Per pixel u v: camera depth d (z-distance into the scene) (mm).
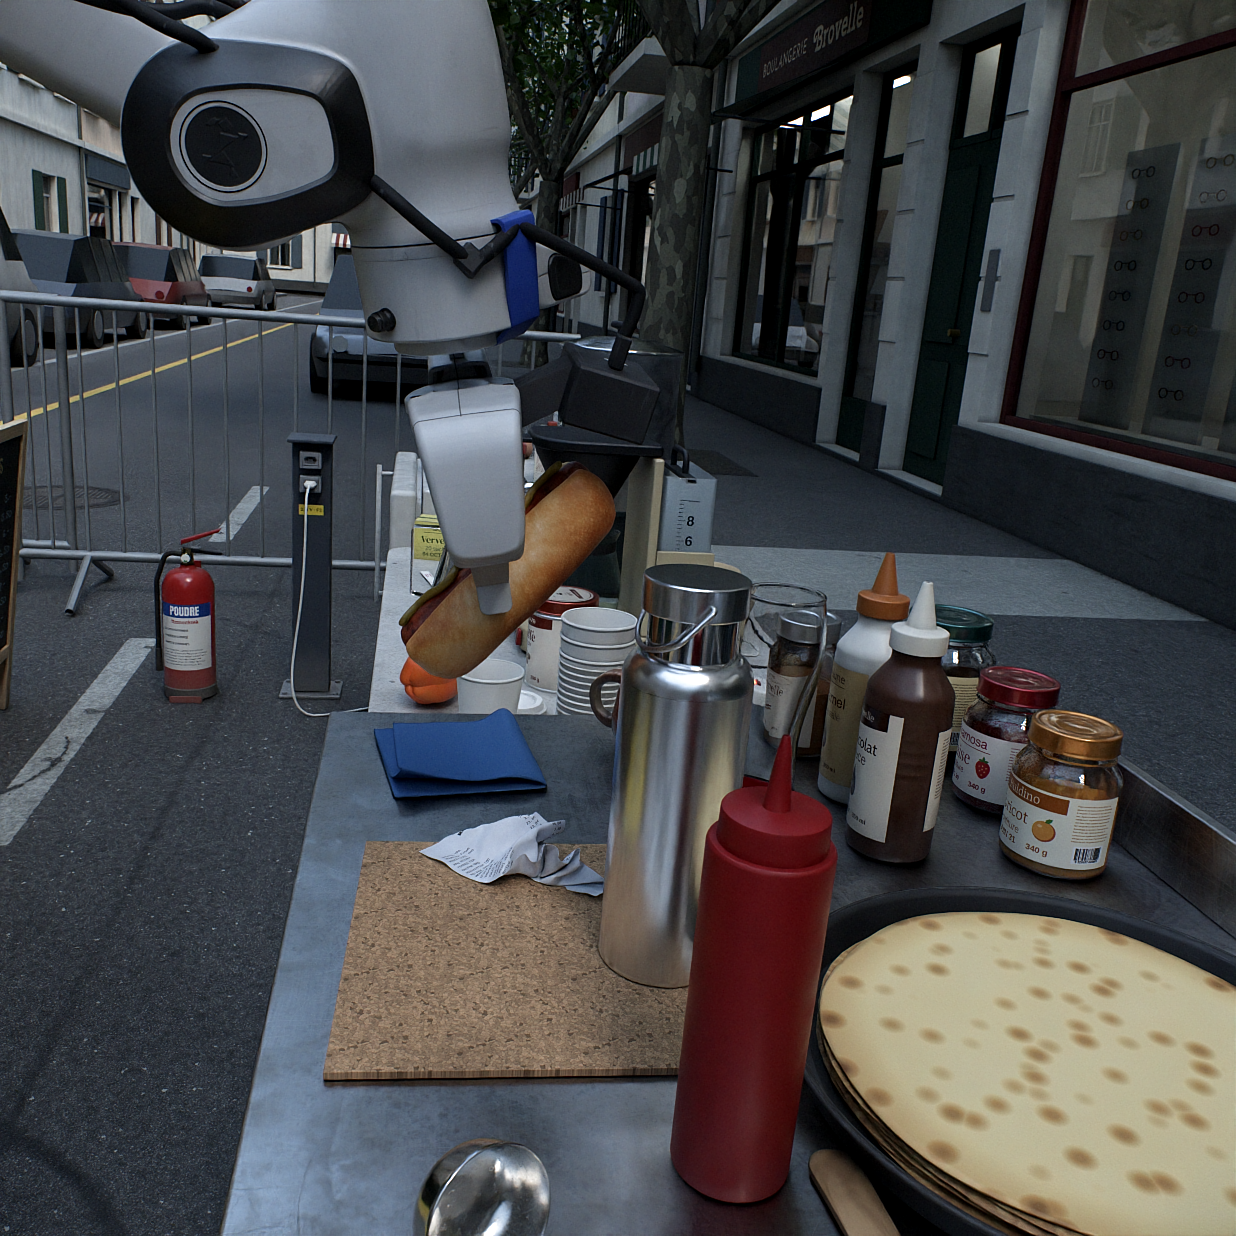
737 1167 488
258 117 495
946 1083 551
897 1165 518
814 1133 540
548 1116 537
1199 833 781
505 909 703
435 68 511
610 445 1568
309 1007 603
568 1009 611
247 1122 519
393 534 2288
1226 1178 504
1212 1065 582
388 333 566
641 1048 584
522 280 566
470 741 949
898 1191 499
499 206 553
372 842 773
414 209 521
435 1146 513
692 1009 487
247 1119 521
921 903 724
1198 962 688
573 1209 484
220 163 501
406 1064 558
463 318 555
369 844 770
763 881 450
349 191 520
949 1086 549
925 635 776
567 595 1510
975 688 979
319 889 718
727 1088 478
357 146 513
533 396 608
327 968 638
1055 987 639
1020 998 626
